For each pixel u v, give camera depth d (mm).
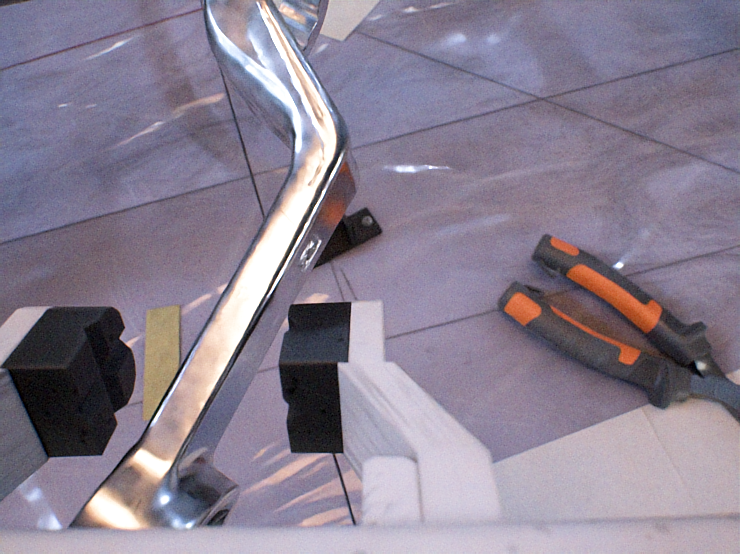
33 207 465
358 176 103
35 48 557
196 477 84
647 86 473
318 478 350
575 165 442
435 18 531
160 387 384
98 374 89
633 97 469
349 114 484
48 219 458
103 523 76
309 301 406
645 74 480
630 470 338
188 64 528
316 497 345
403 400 70
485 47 508
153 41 547
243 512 344
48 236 450
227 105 500
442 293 401
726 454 337
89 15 574
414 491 58
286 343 81
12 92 531
